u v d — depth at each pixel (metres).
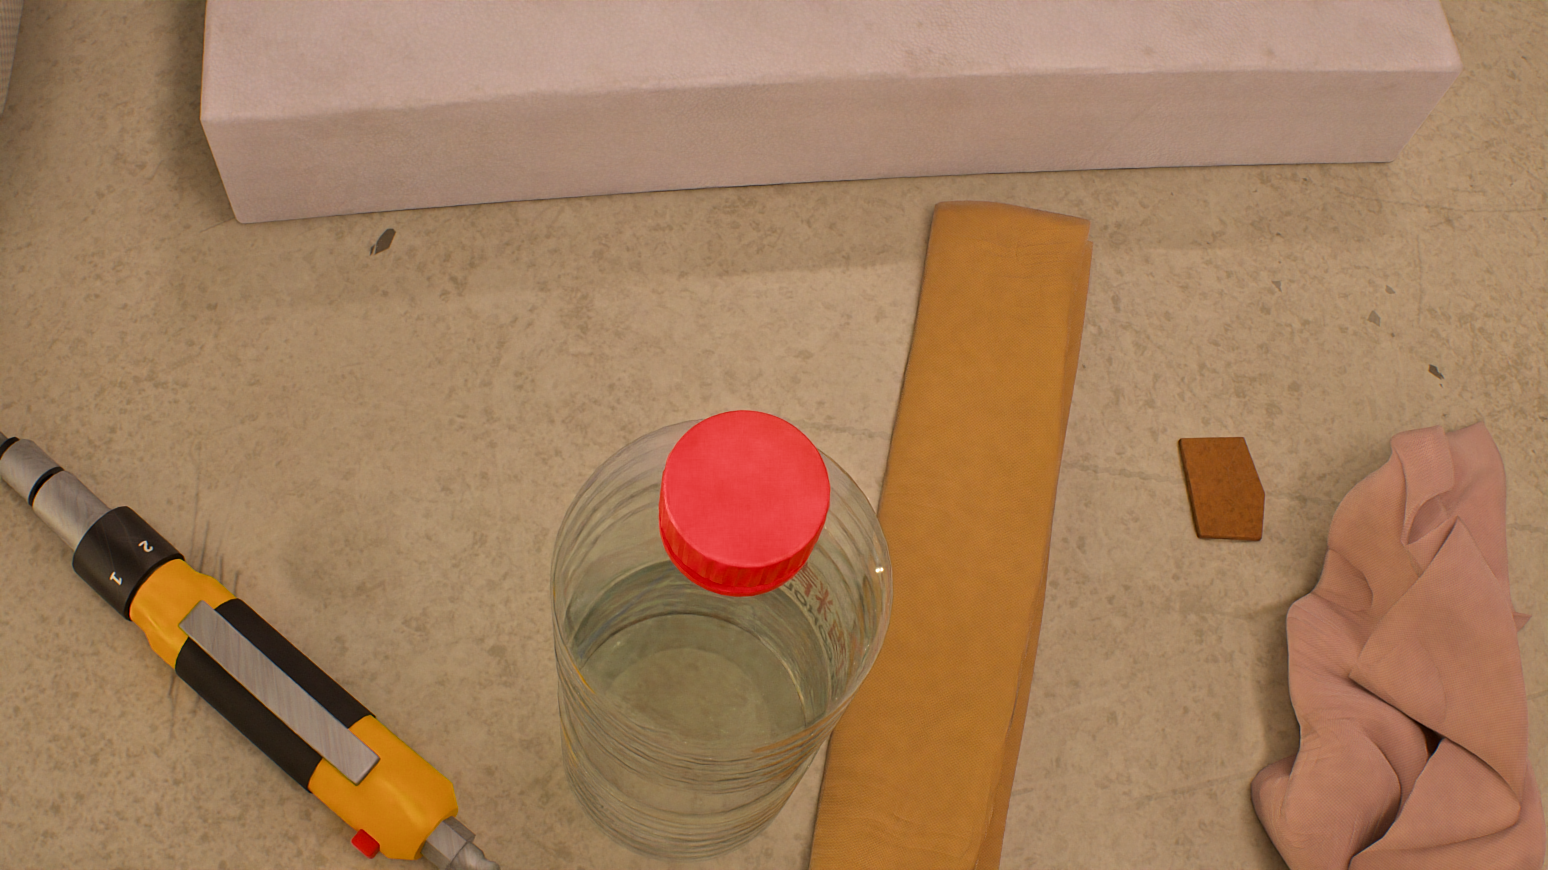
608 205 0.756
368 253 0.737
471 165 0.715
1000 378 0.731
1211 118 0.750
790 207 0.765
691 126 0.709
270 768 0.652
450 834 0.622
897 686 0.679
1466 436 0.750
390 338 0.723
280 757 0.626
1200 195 0.790
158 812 0.641
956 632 0.687
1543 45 0.852
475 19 0.681
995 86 0.707
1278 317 0.770
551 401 0.720
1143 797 0.683
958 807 0.658
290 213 0.730
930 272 0.751
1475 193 0.810
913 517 0.706
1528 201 0.812
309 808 0.648
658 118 0.700
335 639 0.674
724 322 0.741
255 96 0.659
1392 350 0.771
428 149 0.698
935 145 0.748
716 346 0.736
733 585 0.403
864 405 0.733
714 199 0.763
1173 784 0.686
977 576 0.697
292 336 0.719
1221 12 0.721
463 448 0.709
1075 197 0.782
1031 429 0.720
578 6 0.688
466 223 0.746
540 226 0.749
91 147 0.743
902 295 0.754
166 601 0.635
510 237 0.746
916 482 0.713
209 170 0.744
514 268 0.741
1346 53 0.721
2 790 0.636
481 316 0.731
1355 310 0.776
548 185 0.739
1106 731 0.691
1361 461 0.748
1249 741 0.695
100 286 0.719
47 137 0.743
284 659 0.633
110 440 0.694
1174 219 0.784
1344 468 0.746
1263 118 0.754
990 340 0.735
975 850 0.646
